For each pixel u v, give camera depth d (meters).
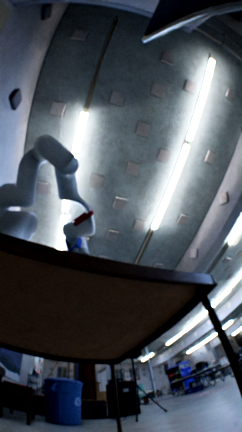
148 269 0.385
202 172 3.844
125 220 4.381
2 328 0.538
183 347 9.925
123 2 0.705
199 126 3.241
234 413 0.394
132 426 0.898
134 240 4.742
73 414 1.121
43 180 3.647
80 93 2.762
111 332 0.556
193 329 9.429
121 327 0.537
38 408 1.407
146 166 3.696
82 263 0.333
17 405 1.303
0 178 2.513
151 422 0.954
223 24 1.545
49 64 2.318
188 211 4.404
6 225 0.557
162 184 3.949
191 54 2.285
